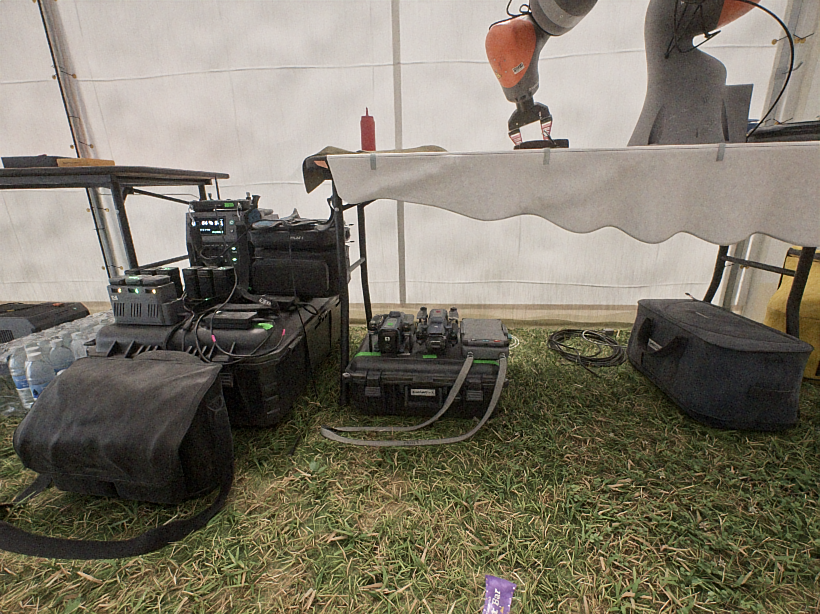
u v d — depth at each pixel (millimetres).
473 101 1550
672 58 929
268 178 1710
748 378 947
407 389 1040
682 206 915
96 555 693
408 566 663
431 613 576
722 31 1414
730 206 898
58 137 1736
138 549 698
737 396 958
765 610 584
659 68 954
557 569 653
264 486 852
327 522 755
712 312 1178
